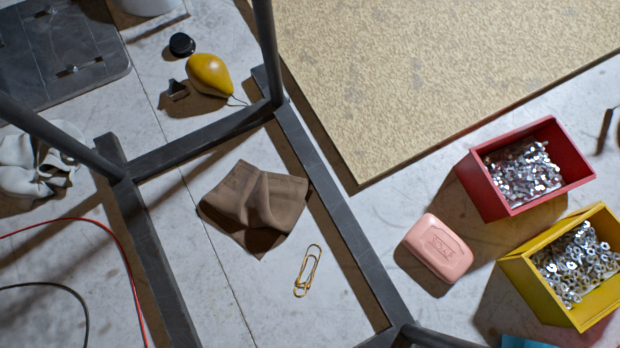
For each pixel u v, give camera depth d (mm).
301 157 565
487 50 625
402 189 570
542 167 558
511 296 522
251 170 560
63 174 557
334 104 595
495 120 605
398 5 654
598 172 577
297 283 528
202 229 552
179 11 673
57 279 531
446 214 558
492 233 549
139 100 618
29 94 608
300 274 532
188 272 533
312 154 567
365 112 590
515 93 600
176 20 667
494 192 499
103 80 617
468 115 588
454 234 525
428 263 514
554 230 506
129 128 603
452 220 555
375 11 650
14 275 533
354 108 593
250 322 513
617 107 594
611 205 561
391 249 542
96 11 658
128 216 538
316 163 562
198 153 586
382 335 489
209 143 575
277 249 543
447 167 581
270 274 532
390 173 578
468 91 601
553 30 636
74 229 553
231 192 555
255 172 556
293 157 587
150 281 511
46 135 397
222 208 540
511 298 521
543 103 614
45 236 550
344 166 582
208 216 556
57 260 539
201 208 558
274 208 548
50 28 648
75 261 539
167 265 525
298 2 656
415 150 570
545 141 560
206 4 678
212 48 649
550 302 466
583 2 653
